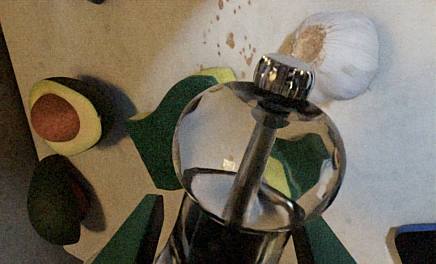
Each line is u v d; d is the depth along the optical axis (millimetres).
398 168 240
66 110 336
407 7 205
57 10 368
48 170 437
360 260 281
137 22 317
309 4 234
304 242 110
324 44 194
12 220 498
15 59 442
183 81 276
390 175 245
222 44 279
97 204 460
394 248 263
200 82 266
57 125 337
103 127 328
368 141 245
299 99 98
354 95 202
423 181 235
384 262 271
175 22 295
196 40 290
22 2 394
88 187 457
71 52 380
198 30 286
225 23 271
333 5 226
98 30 346
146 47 321
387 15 212
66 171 441
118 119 378
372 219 264
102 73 365
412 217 247
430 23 202
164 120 303
